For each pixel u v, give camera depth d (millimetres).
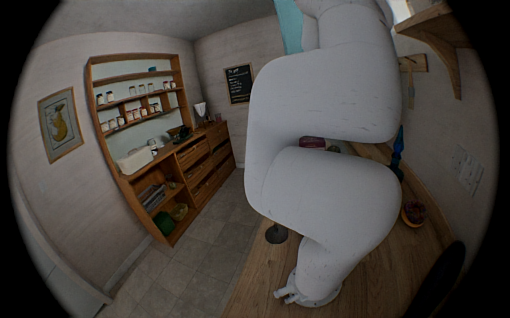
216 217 1688
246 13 1394
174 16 1054
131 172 987
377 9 61
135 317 428
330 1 81
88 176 775
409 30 129
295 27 779
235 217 1657
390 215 76
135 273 894
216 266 1084
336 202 100
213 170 2171
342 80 90
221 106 2363
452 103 137
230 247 1277
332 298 184
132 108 1224
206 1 956
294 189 126
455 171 143
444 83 150
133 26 869
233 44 1860
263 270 298
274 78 130
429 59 181
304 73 109
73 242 454
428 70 209
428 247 158
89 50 568
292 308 193
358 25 73
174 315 585
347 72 87
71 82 505
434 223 195
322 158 130
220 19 1448
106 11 391
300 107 122
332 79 95
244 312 198
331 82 96
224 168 2380
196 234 1457
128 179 914
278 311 192
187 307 683
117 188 1067
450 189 160
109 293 532
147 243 1273
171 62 1623
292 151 155
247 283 269
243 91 2141
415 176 359
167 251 1227
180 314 607
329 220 102
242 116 2332
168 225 1359
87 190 748
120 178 962
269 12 1414
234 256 1177
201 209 1828
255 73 1981
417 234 218
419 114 331
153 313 544
